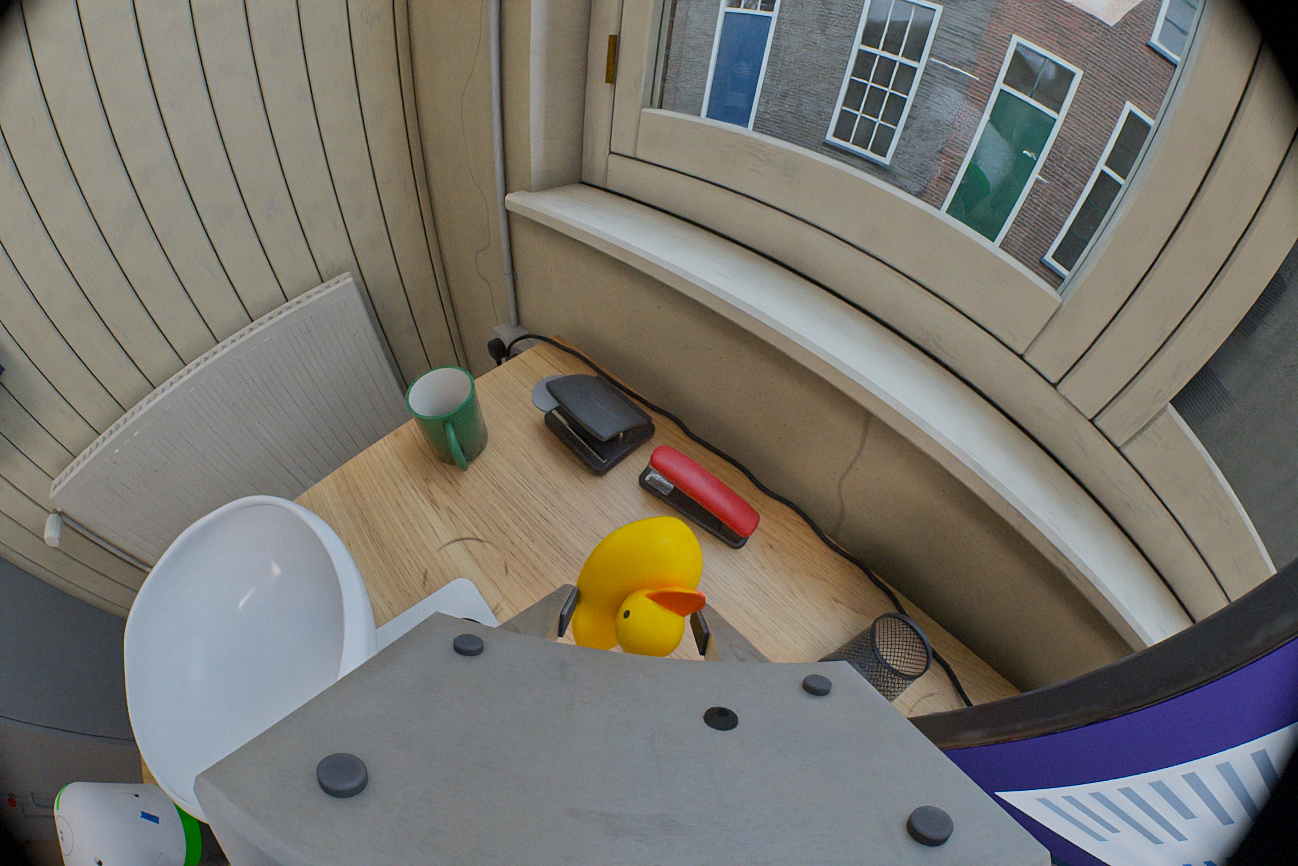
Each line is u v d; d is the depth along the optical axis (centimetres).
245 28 21.8
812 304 35.6
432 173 67.3
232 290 48.6
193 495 51.4
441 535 37.2
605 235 41.0
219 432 53.2
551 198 48.3
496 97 40.4
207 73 22.0
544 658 6.3
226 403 52.4
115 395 32.8
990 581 28.9
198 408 47.1
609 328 55.4
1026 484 22.7
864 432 34.4
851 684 5.8
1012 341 25.3
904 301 32.5
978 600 31.0
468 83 43.7
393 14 39.0
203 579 22.4
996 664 31.3
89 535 28.6
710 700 5.5
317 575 29.0
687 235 43.0
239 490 62.3
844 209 31.9
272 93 33.6
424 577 33.9
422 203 73.4
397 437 44.5
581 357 56.1
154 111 18.2
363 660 19.9
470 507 39.8
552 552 37.7
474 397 38.9
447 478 41.7
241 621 24.0
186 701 14.7
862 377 28.9
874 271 33.3
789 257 39.7
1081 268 17.5
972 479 24.3
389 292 81.0
